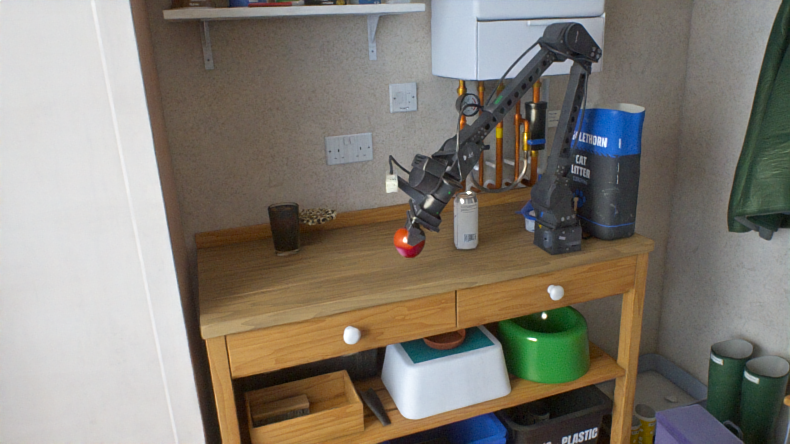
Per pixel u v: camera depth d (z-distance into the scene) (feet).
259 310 4.144
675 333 7.624
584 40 4.502
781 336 6.149
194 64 5.028
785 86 5.160
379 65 5.588
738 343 6.396
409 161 5.972
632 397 5.684
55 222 3.519
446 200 4.288
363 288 4.434
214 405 5.982
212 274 4.817
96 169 3.516
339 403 5.196
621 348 5.582
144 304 3.840
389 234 5.599
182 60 4.987
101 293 3.727
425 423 4.923
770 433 6.017
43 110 3.335
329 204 5.805
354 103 5.607
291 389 5.112
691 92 6.830
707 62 6.557
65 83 3.335
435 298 4.579
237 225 5.547
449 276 4.585
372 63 5.559
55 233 3.536
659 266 7.596
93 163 3.502
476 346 5.201
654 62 6.673
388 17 5.489
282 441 4.616
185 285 4.552
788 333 6.066
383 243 5.366
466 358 5.061
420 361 5.001
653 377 7.735
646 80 6.705
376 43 5.519
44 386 3.765
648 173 7.098
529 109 5.967
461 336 5.343
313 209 5.550
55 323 3.681
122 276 3.742
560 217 4.855
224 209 5.463
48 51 3.263
